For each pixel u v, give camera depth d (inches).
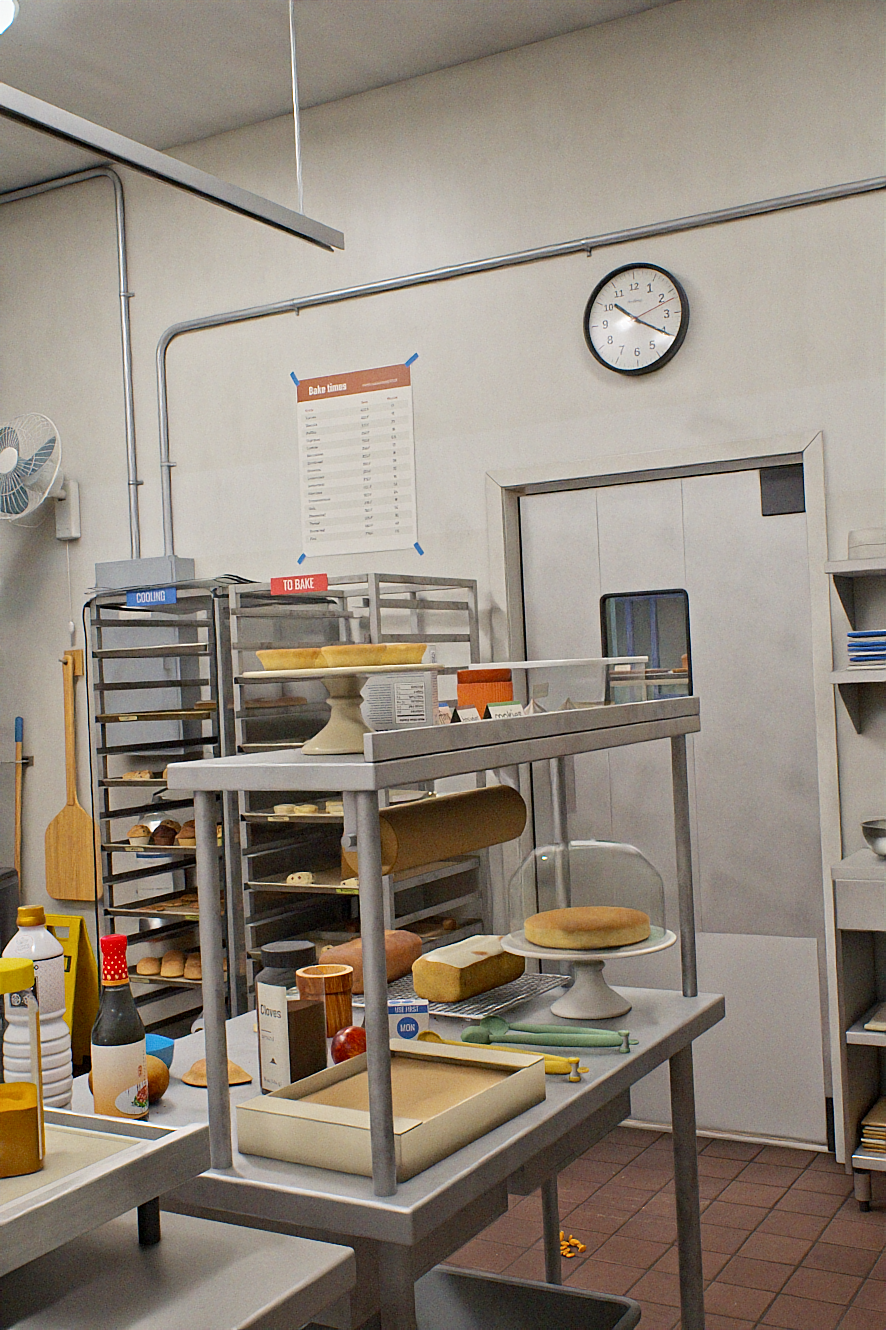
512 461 177.42
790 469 162.19
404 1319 59.81
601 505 174.38
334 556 191.00
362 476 188.39
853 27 155.57
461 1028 85.75
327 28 168.15
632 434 169.41
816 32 157.58
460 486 181.18
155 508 206.33
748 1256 135.03
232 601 166.58
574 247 171.37
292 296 193.49
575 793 176.94
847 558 157.15
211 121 194.48
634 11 167.45
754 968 165.99
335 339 190.16
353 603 189.65
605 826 175.02
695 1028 86.43
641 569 171.96
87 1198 51.10
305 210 192.12
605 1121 87.68
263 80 181.93
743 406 162.62
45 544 217.33
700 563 168.24
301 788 59.51
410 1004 82.12
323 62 177.42
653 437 168.11
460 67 179.86
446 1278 96.83
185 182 117.05
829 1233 139.46
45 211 215.82
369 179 186.95
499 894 179.66
